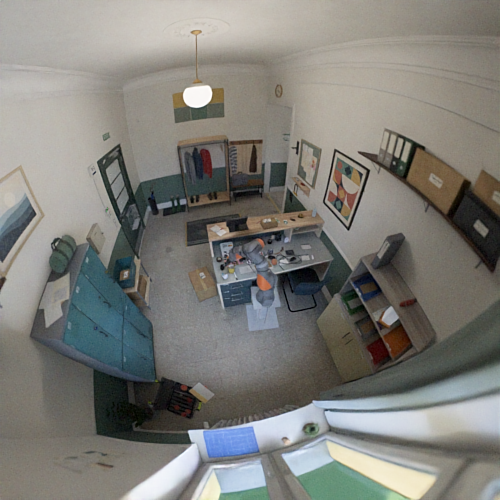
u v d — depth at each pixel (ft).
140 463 1.310
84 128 5.015
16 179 1.960
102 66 3.457
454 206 2.245
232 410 5.749
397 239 4.239
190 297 9.905
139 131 10.903
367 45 2.506
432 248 3.437
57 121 3.142
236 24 2.793
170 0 1.197
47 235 3.442
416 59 1.672
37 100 1.866
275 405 5.911
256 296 7.696
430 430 0.709
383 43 2.007
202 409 5.687
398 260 4.836
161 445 2.583
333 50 3.845
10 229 1.895
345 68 4.216
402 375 1.544
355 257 7.142
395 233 4.849
